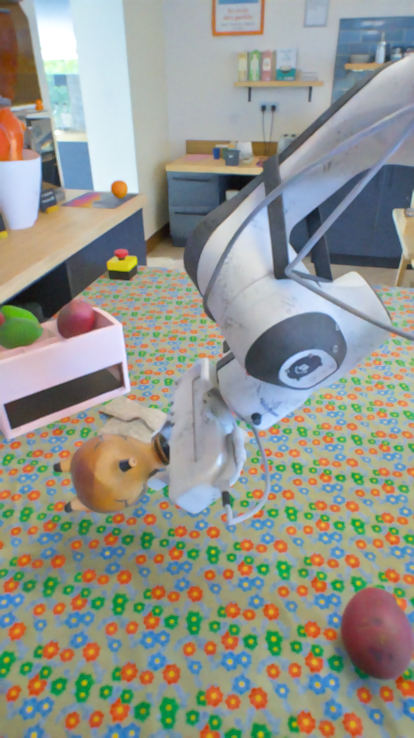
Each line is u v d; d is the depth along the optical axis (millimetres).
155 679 500
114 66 3346
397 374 987
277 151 3859
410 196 3412
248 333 387
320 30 3628
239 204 428
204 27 3802
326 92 3827
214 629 543
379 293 1339
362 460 773
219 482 461
